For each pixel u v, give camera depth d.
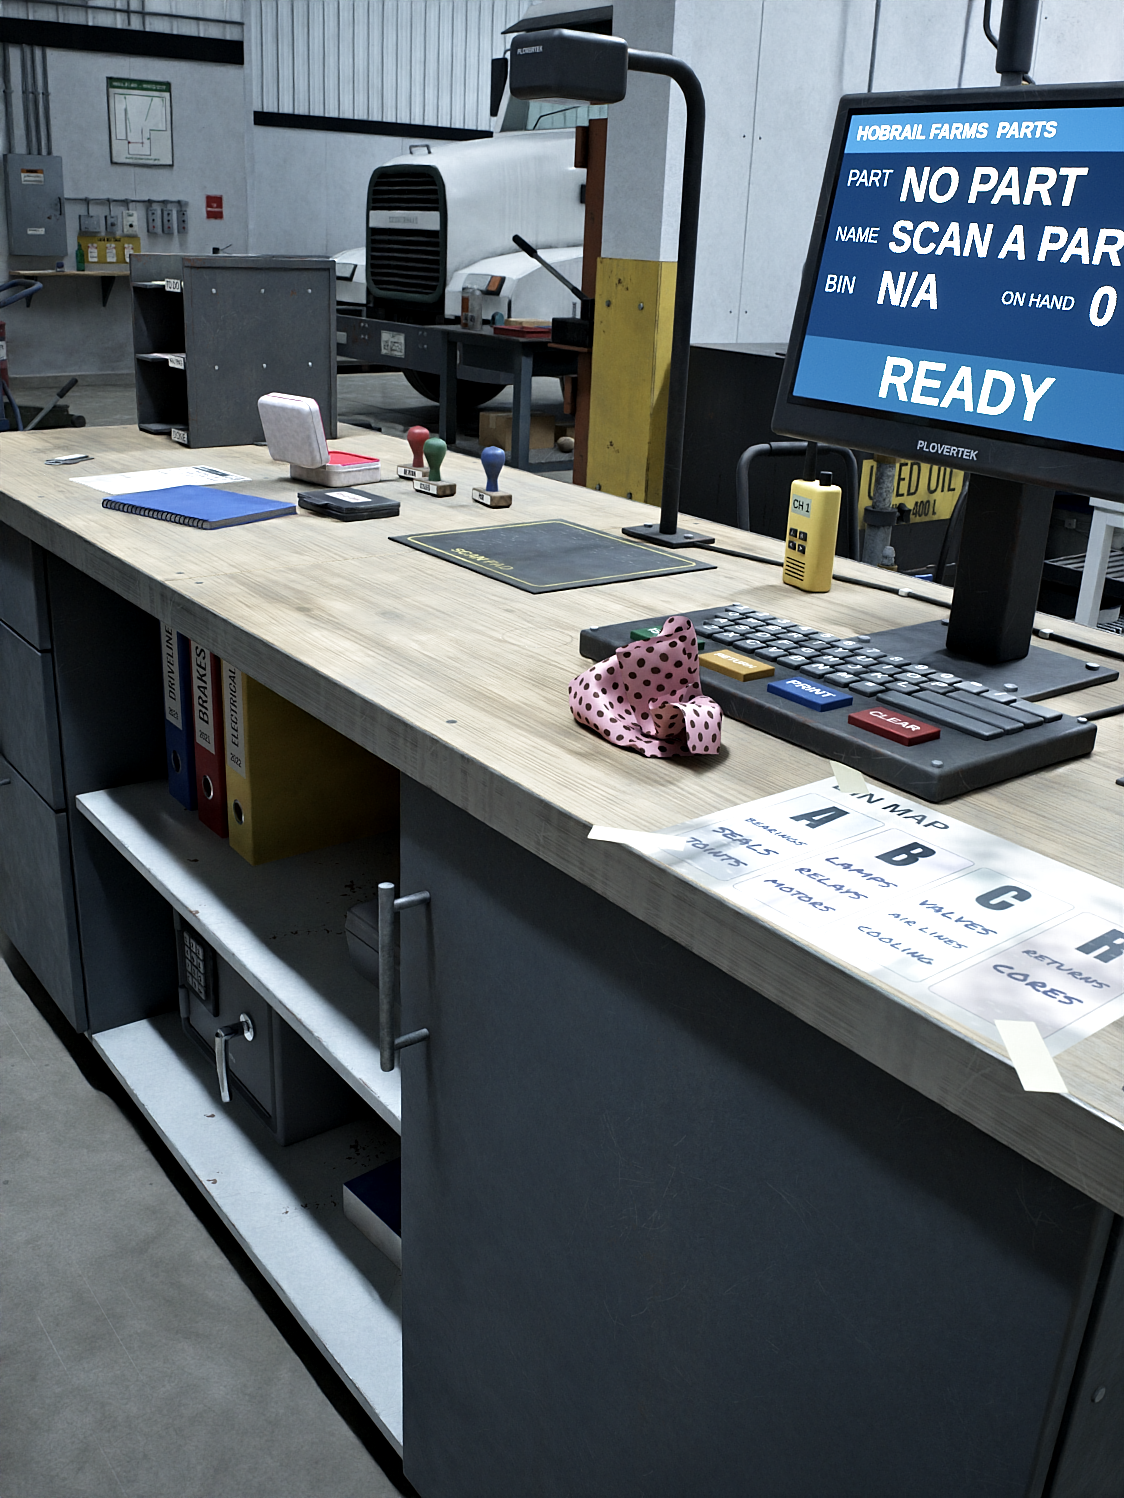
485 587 1.437
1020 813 0.920
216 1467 1.501
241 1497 1.466
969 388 1.114
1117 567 3.795
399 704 1.076
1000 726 1.000
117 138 10.612
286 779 1.755
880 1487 0.780
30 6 9.923
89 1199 1.912
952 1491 0.732
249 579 1.429
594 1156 0.962
